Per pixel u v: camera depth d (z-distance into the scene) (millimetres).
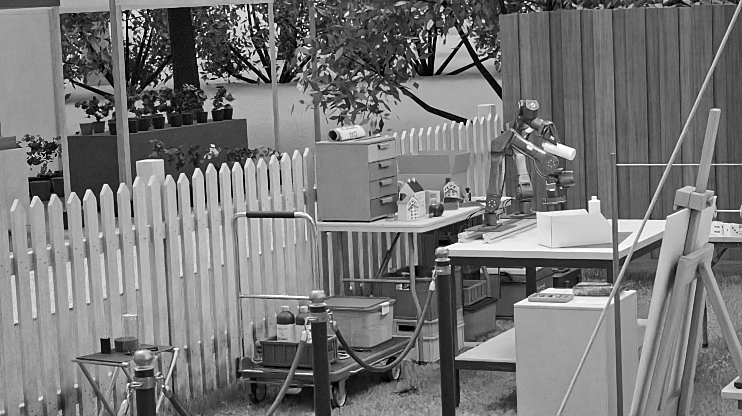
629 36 10602
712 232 8189
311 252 8647
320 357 5041
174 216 7488
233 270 7949
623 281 10621
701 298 3888
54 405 6712
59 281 6735
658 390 3696
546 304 6205
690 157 10537
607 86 10702
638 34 10575
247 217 7453
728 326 3755
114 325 7080
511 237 7670
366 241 9217
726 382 7653
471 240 7591
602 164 10776
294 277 8486
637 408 3715
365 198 8380
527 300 6311
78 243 6848
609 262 7077
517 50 10935
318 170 8475
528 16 10889
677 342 3919
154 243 7348
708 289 3764
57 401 6760
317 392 5056
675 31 10472
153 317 7526
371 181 8712
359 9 12872
